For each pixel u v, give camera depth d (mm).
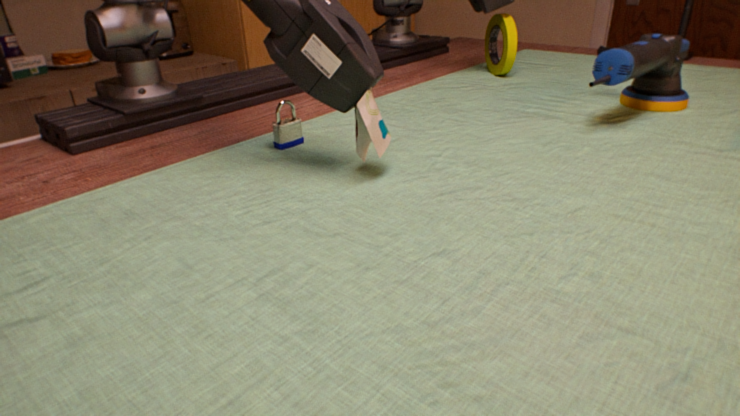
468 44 1470
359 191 572
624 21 1791
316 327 364
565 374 317
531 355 333
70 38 1835
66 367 335
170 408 302
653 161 627
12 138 1328
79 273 437
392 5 1201
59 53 1673
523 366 324
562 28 1932
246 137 761
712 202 523
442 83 1034
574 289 396
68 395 313
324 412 296
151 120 788
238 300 396
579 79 1031
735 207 511
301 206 542
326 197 560
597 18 1834
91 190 599
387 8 1196
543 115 814
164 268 440
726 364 321
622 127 749
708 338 342
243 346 348
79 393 314
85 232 503
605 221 493
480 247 456
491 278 412
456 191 565
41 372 332
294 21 544
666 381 310
